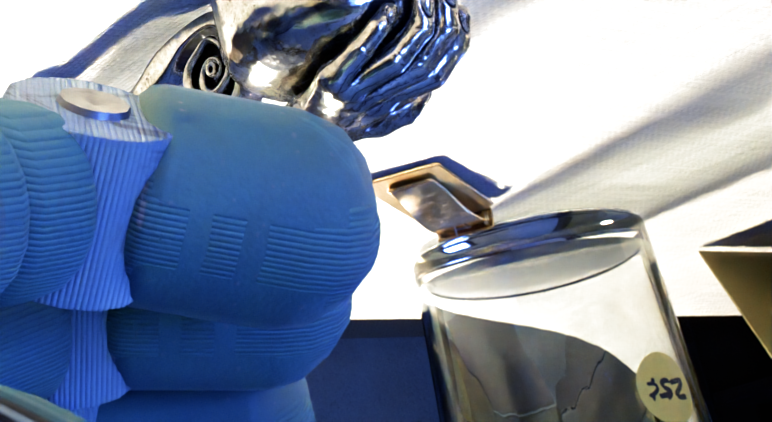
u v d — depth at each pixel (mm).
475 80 353
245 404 145
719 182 459
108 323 134
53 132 112
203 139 117
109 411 145
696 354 2765
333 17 256
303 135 119
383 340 2482
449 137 385
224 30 268
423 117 370
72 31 298
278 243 116
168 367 136
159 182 115
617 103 381
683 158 432
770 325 515
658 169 438
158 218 115
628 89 373
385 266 493
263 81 268
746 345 2829
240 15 264
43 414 66
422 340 2519
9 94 118
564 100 372
